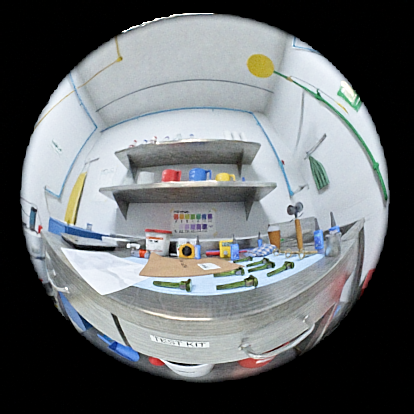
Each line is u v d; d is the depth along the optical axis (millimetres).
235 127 1114
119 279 122
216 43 352
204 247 619
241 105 1319
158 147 669
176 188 536
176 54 499
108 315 53
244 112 1324
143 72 648
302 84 386
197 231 673
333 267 70
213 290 138
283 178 852
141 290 112
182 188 539
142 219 696
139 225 679
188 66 713
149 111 1332
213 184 530
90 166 915
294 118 775
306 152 717
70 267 62
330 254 110
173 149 704
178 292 128
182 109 1221
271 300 79
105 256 233
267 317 60
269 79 761
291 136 928
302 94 479
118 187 520
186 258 450
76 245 171
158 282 140
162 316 65
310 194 775
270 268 200
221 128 1091
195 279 192
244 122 1182
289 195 787
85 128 794
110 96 786
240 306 85
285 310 60
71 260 84
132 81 723
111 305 57
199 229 678
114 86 657
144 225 681
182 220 698
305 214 720
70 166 701
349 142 215
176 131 1062
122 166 881
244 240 635
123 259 265
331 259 96
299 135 794
